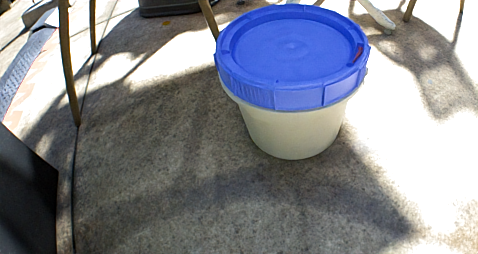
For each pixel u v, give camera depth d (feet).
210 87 2.207
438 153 2.050
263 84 1.120
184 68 2.338
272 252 1.334
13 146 0.729
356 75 1.329
